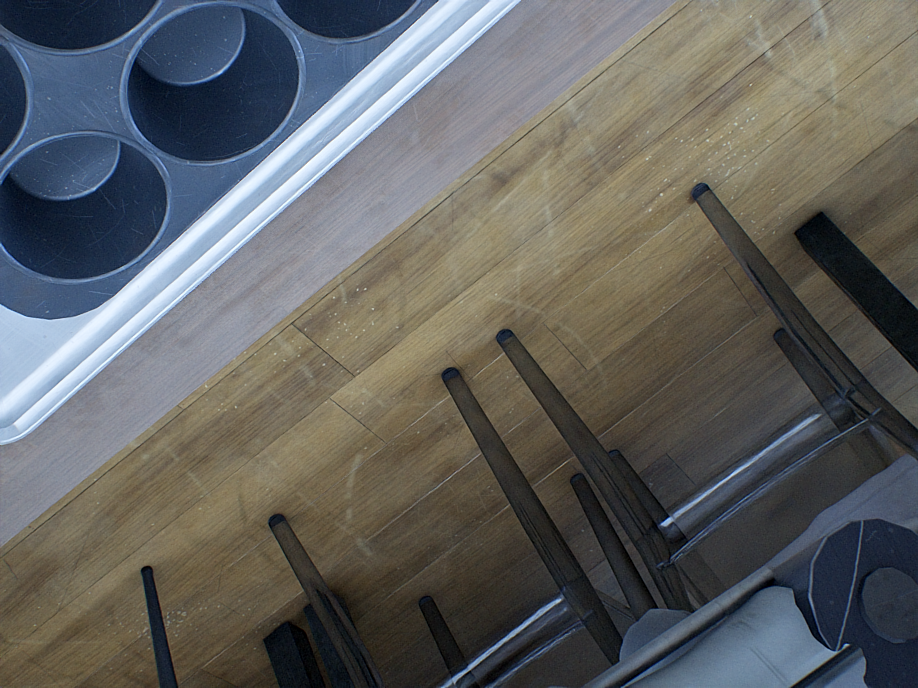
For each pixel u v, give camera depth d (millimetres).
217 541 2342
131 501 2198
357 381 2219
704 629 125
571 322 2326
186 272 711
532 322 2288
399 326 2174
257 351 2092
